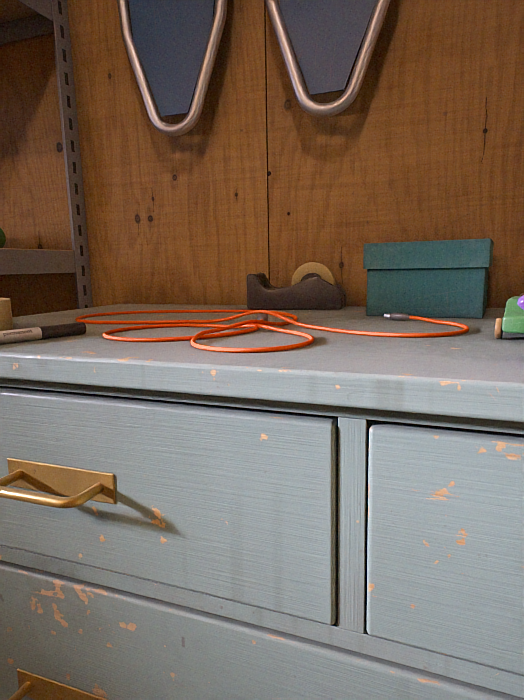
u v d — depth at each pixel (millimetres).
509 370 329
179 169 901
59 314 781
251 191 859
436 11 718
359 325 575
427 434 334
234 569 406
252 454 383
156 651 451
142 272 965
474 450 324
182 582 428
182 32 811
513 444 315
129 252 968
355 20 715
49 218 1023
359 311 736
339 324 588
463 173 738
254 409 393
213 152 872
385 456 345
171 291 948
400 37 739
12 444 475
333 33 728
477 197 736
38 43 964
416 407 317
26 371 433
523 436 323
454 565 341
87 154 966
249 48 821
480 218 739
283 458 374
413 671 369
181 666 443
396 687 371
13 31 973
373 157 779
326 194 814
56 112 975
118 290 992
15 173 1035
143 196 937
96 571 466
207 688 437
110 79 922
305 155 816
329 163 804
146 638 453
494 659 341
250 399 379
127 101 916
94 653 480
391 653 371
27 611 505
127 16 840
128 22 841
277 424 371
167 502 420
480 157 727
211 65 799
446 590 346
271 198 848
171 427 406
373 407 328
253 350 410
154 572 437
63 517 466
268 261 869
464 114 725
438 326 552
